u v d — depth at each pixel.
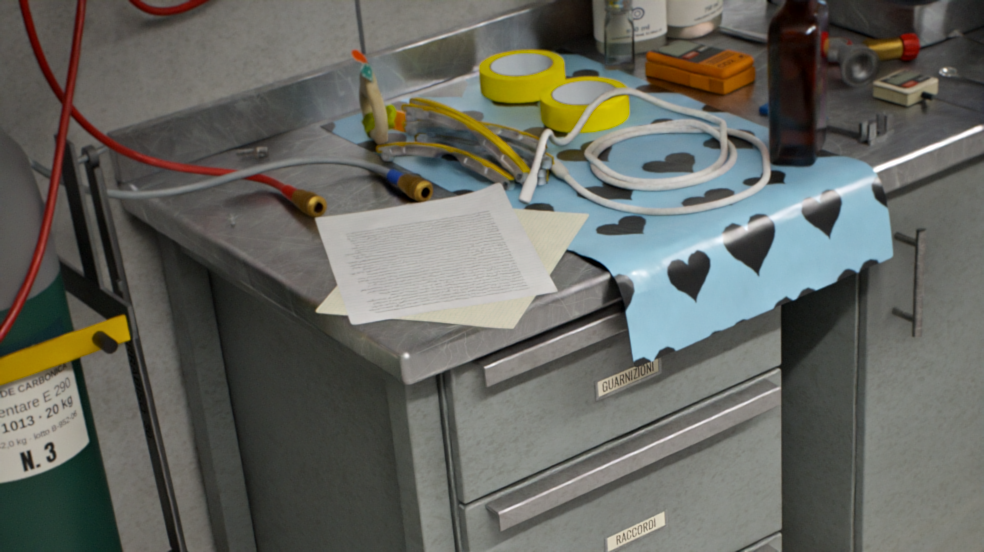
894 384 2.559
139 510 2.674
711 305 2.229
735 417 2.366
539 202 2.319
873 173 2.333
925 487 2.686
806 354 2.594
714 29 2.759
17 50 2.320
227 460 2.636
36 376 2.232
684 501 2.412
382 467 2.326
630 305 2.165
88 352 2.240
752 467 2.461
